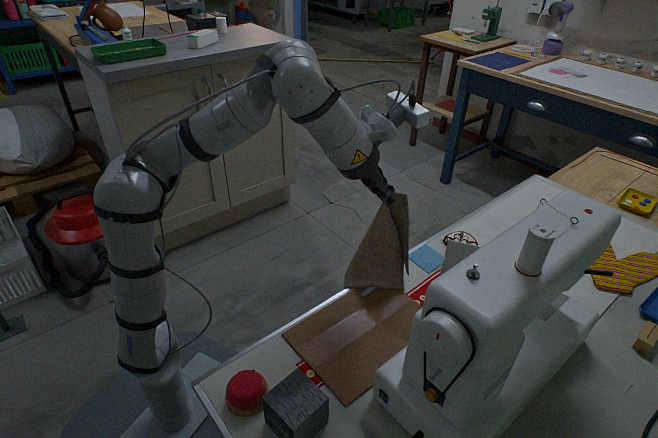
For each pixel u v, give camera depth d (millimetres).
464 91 2276
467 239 1005
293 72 524
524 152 2831
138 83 1546
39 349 1593
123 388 1152
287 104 548
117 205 612
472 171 2763
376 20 6386
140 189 612
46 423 1369
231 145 603
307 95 540
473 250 812
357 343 756
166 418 1015
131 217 626
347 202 2437
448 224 2291
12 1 3407
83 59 1595
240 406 638
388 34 5699
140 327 791
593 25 2262
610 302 855
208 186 1965
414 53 4983
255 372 670
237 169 2016
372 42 5340
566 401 680
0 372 1512
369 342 758
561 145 2625
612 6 2167
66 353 1582
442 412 570
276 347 749
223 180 1993
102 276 1836
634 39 2147
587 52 2242
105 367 1539
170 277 1915
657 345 774
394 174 2707
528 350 668
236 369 712
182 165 670
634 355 755
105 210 619
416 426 597
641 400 685
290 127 2104
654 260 956
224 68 1733
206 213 2020
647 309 839
